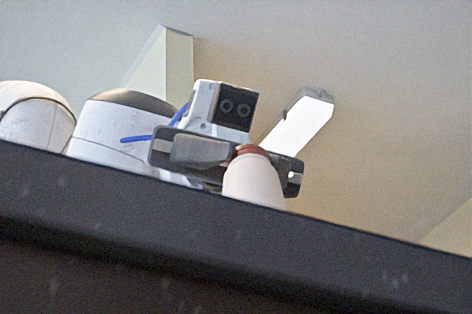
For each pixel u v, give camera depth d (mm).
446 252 428
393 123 3853
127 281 362
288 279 383
